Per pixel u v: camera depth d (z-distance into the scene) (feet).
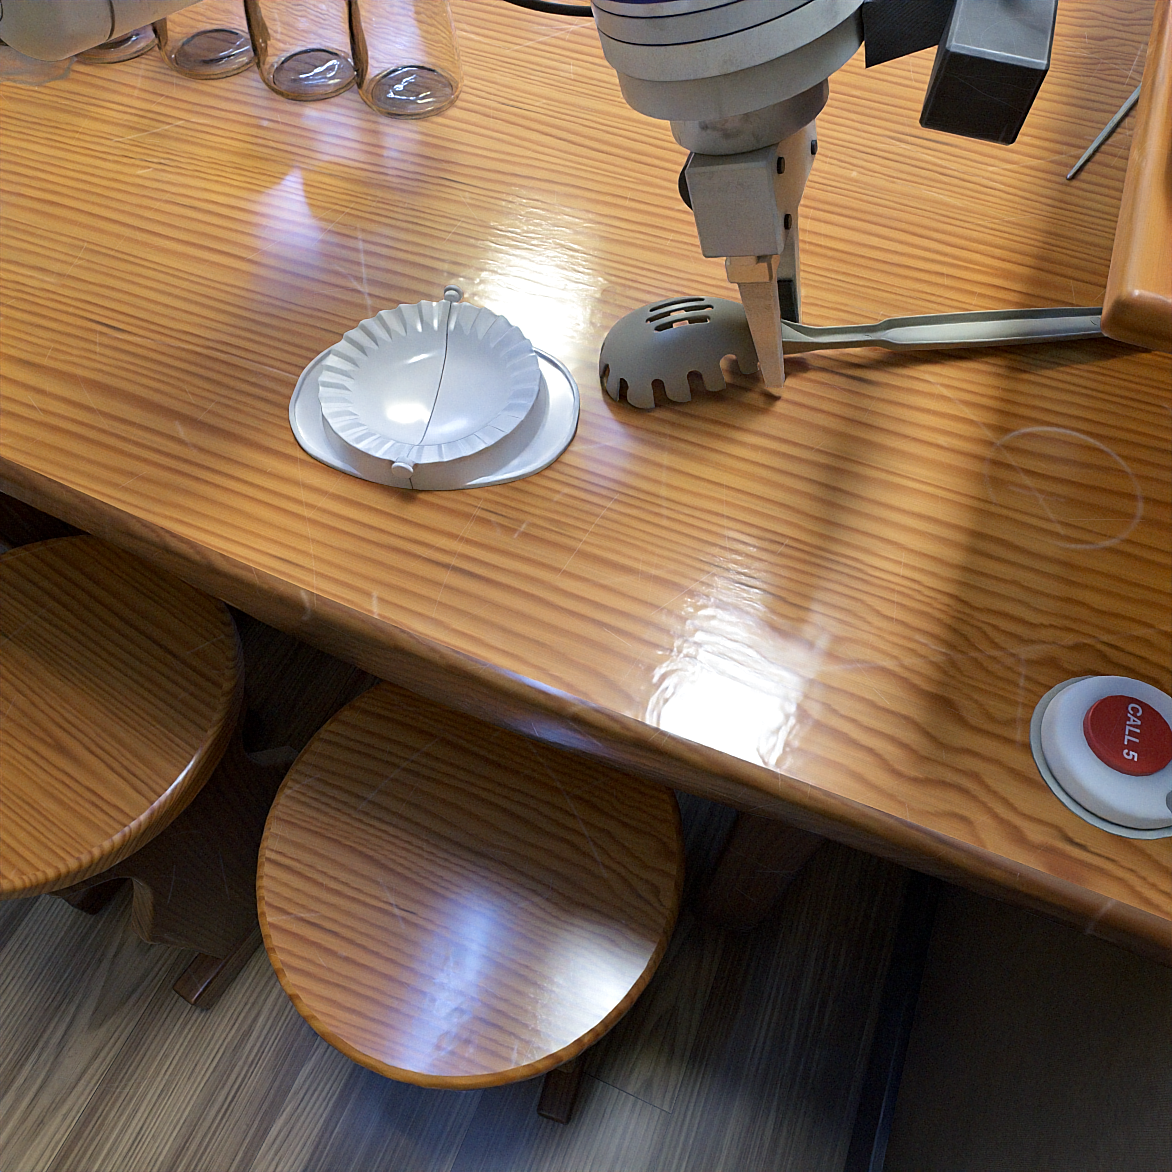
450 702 1.404
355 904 1.991
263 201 1.768
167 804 2.123
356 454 1.370
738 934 3.275
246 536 1.351
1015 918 2.362
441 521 1.365
